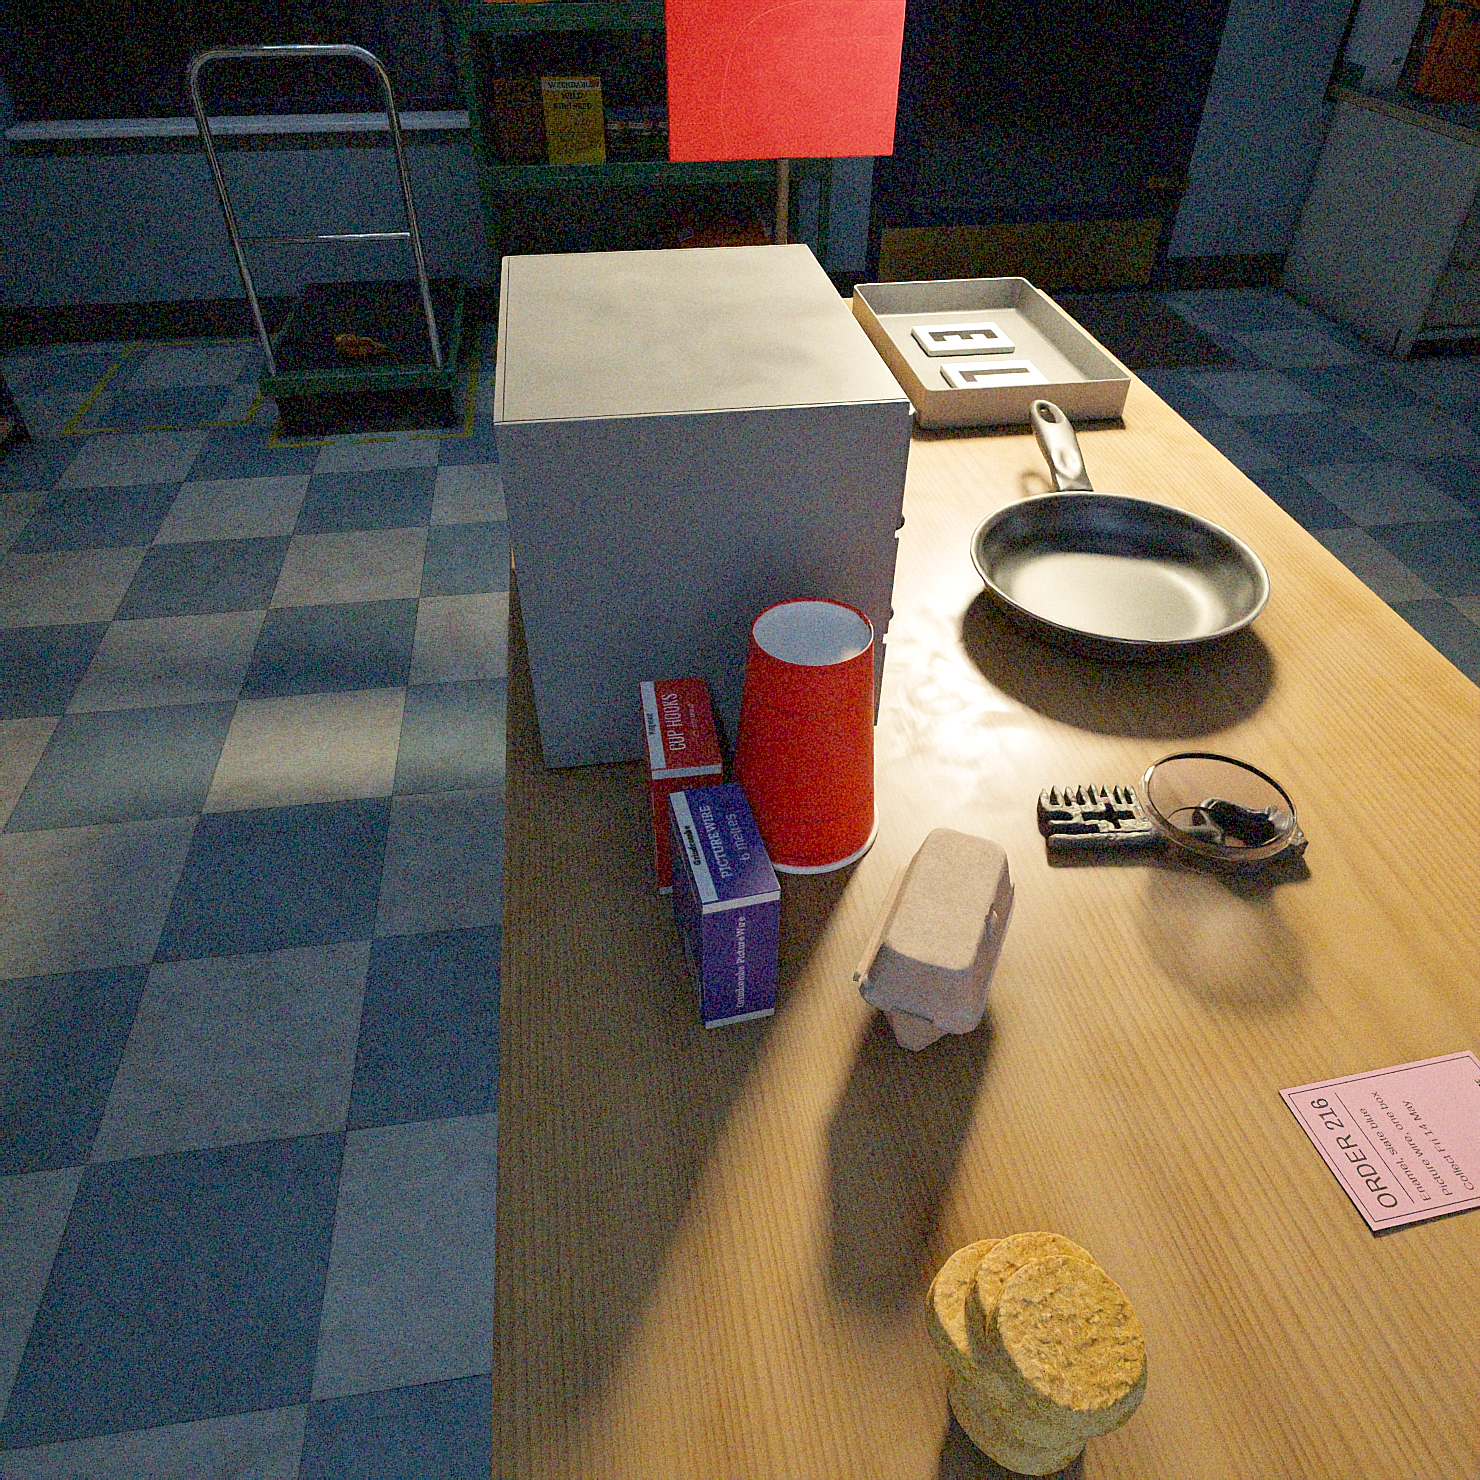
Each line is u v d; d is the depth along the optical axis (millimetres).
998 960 537
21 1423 1068
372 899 1588
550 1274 420
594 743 630
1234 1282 419
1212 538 792
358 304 3044
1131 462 957
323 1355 1116
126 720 1901
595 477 522
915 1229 434
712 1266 423
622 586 564
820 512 553
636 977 528
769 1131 467
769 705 528
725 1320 408
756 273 667
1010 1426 349
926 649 739
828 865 581
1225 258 3633
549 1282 418
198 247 3153
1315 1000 520
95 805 1737
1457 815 618
